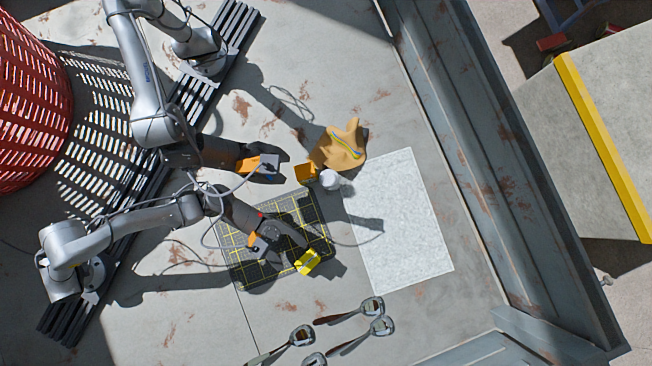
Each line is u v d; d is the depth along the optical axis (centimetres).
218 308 101.0
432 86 94.9
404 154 105.4
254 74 108.9
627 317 175.1
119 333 100.2
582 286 65.4
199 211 78.4
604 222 119.8
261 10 111.3
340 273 102.0
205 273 102.1
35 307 101.1
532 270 80.1
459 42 72.1
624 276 177.4
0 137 106.5
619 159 105.7
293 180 105.1
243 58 109.5
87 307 98.1
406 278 101.3
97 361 99.4
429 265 101.7
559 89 116.5
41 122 93.8
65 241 60.5
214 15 111.1
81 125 107.2
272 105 107.7
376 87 108.3
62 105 101.7
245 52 109.7
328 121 107.1
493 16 193.6
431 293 101.2
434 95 95.2
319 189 104.8
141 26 111.1
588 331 68.5
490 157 80.0
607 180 111.6
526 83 131.3
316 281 101.7
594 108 107.5
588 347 65.6
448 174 105.4
